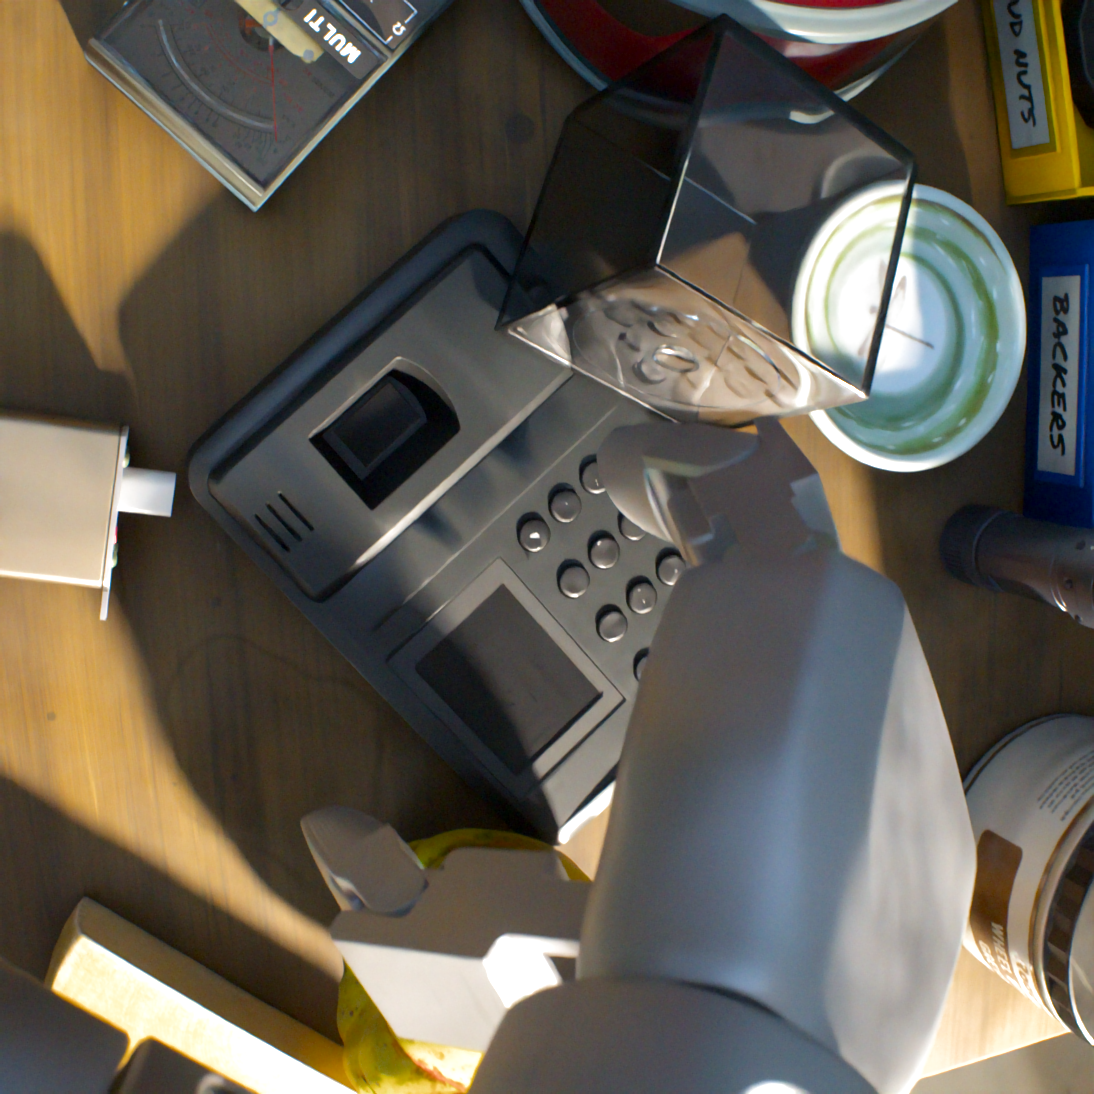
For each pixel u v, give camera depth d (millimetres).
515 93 386
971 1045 508
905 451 427
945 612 466
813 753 171
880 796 178
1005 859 440
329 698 400
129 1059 164
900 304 430
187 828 392
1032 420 460
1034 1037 519
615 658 401
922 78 428
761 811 167
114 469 341
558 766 401
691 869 167
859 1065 163
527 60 386
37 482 334
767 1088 141
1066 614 485
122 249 358
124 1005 366
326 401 356
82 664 374
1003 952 443
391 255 383
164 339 367
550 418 381
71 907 384
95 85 348
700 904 164
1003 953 443
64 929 371
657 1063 142
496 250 369
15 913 379
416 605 379
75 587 370
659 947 162
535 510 385
